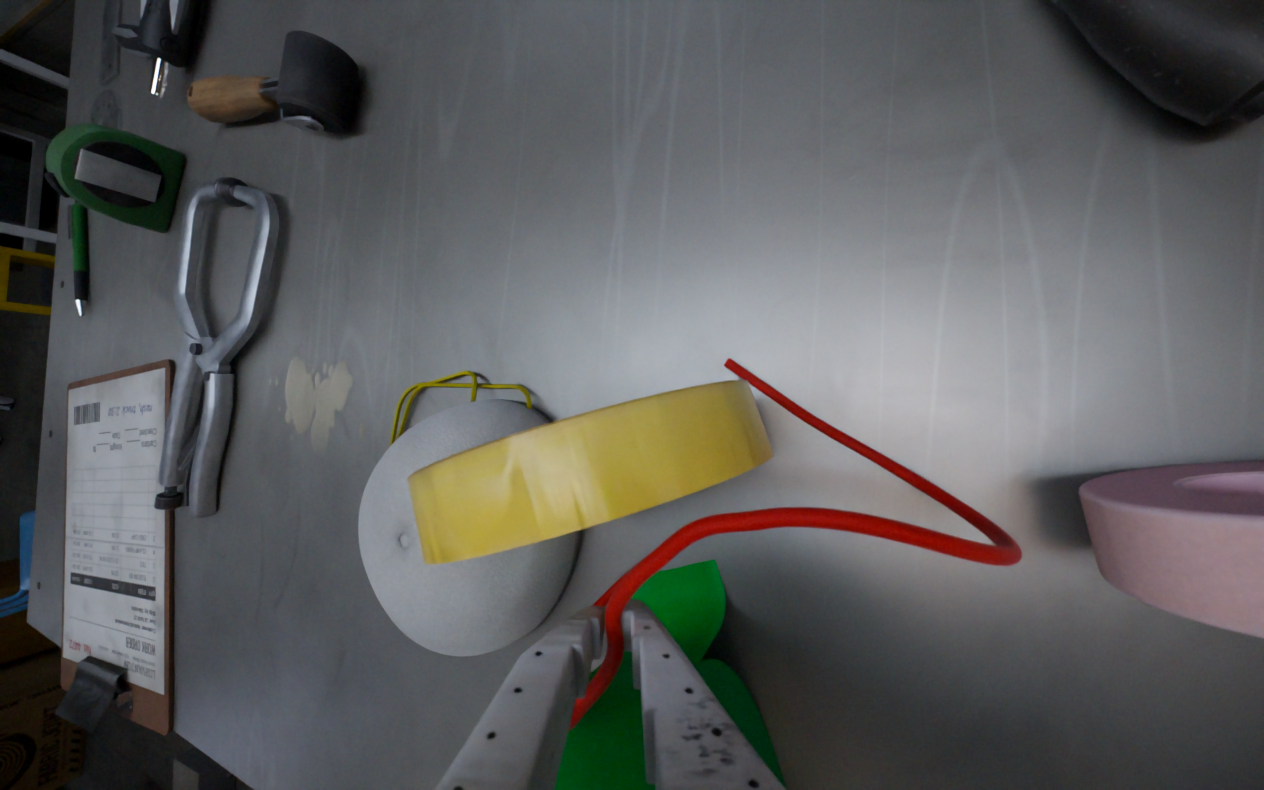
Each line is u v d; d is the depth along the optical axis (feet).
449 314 0.866
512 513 0.321
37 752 8.279
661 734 0.252
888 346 0.559
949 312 0.534
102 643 1.394
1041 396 0.496
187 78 1.341
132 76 1.500
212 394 1.114
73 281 1.638
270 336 1.110
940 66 0.548
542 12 0.802
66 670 1.499
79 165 1.149
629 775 0.369
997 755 0.499
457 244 0.864
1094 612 0.471
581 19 0.767
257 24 1.192
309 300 1.050
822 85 0.603
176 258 1.324
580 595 0.723
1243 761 0.424
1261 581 0.291
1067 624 0.479
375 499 0.678
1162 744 0.447
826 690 0.572
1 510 11.328
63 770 8.579
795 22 0.621
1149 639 0.453
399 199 0.937
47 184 10.497
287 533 1.049
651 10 0.713
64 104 8.648
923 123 0.553
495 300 0.820
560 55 0.782
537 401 0.773
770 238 0.623
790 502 0.598
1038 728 0.486
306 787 0.984
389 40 0.970
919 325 0.546
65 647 1.507
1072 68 0.496
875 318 0.566
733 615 0.623
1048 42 0.506
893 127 0.566
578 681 0.333
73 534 1.516
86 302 1.559
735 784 0.221
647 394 0.689
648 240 0.699
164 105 1.395
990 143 0.524
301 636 1.013
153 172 1.266
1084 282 0.485
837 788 0.562
